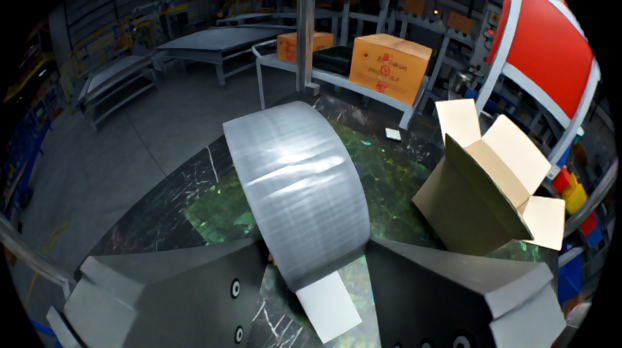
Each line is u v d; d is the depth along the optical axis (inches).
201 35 118.28
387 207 14.57
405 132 21.31
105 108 95.31
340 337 8.71
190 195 14.72
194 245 12.01
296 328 9.10
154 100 91.40
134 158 59.30
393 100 24.82
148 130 71.07
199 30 143.99
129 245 11.15
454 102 11.06
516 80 11.39
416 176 16.77
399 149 19.20
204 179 15.87
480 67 47.52
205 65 126.38
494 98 26.49
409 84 23.71
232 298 2.24
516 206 10.21
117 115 84.42
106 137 69.75
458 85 24.90
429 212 13.31
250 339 8.47
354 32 117.91
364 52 24.43
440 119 10.47
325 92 90.79
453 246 11.40
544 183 13.00
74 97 98.12
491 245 8.19
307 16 17.76
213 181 15.77
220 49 74.27
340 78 30.76
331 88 94.29
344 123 21.66
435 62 68.91
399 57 21.97
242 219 13.59
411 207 14.57
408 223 13.63
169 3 184.65
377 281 3.07
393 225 13.54
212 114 76.98
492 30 35.15
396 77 24.18
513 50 9.71
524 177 9.36
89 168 55.13
